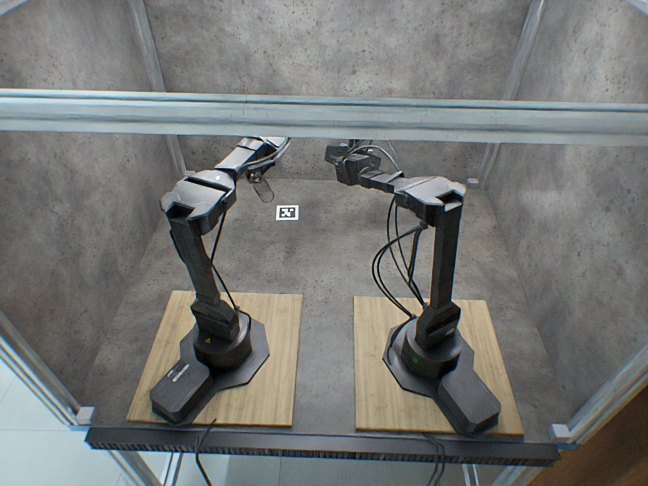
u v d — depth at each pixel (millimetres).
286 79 1303
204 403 941
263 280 1217
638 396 974
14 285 763
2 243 733
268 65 1276
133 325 1107
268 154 923
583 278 914
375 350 1048
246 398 959
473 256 1291
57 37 860
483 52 1230
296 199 1476
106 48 1044
